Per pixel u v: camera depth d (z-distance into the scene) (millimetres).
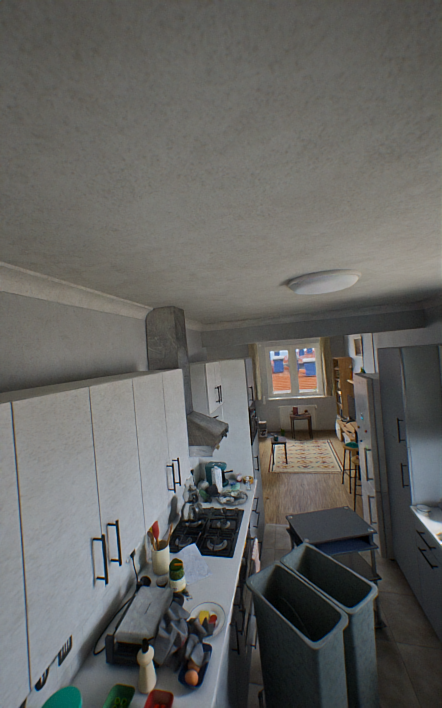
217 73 396
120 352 1842
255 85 419
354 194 749
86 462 970
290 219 866
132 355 1985
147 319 2195
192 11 326
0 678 656
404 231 1037
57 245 909
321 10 336
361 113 487
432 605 2153
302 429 7708
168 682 1220
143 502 1312
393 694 1893
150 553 1985
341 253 1232
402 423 2388
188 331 3211
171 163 570
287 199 747
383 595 2591
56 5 312
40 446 796
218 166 591
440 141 576
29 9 314
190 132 495
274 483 4905
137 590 1594
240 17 335
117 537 1041
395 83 438
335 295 2287
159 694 1155
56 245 908
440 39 382
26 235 823
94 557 970
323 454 6008
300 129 510
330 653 1393
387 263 1452
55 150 511
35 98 412
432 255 1375
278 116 477
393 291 2315
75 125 462
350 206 813
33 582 746
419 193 773
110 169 572
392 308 3169
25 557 729
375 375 3193
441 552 1932
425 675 1984
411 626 2309
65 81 391
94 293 1514
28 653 726
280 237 1001
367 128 522
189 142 518
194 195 692
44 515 791
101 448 1053
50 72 379
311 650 1333
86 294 1484
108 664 1312
